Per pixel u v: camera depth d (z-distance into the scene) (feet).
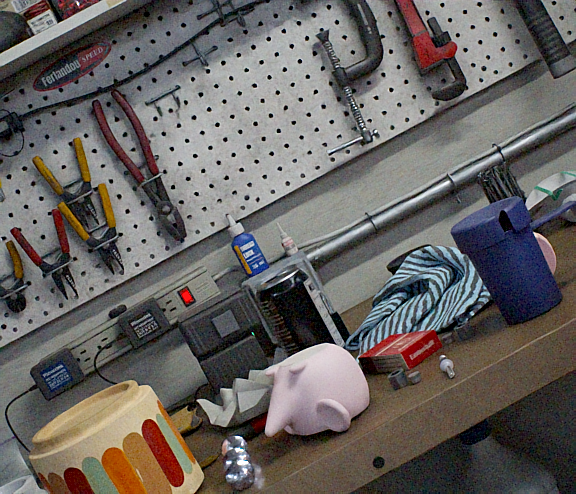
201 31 5.759
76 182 5.784
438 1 5.869
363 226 5.872
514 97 6.002
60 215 5.691
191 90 5.802
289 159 5.855
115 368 5.924
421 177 5.988
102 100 5.772
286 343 4.477
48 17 5.293
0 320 5.791
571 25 5.924
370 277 5.996
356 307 5.923
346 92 5.777
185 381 5.954
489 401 3.949
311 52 5.835
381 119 5.878
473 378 3.941
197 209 5.834
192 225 5.836
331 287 5.984
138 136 5.734
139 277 5.910
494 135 6.005
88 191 5.758
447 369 4.041
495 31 5.897
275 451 4.245
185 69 5.794
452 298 4.746
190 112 5.807
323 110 5.854
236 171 5.838
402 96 5.880
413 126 5.972
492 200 5.630
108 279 5.838
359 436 3.926
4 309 5.790
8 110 5.742
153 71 5.783
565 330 3.956
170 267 5.918
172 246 5.834
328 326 4.472
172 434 4.263
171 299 5.811
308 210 5.955
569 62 5.715
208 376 5.417
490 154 5.910
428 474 6.071
